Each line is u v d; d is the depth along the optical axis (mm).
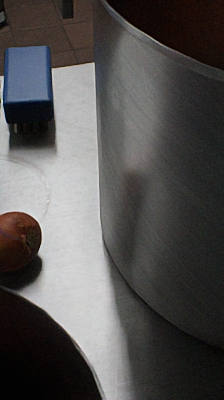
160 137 299
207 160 285
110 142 355
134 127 315
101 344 388
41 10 2570
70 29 2454
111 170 369
